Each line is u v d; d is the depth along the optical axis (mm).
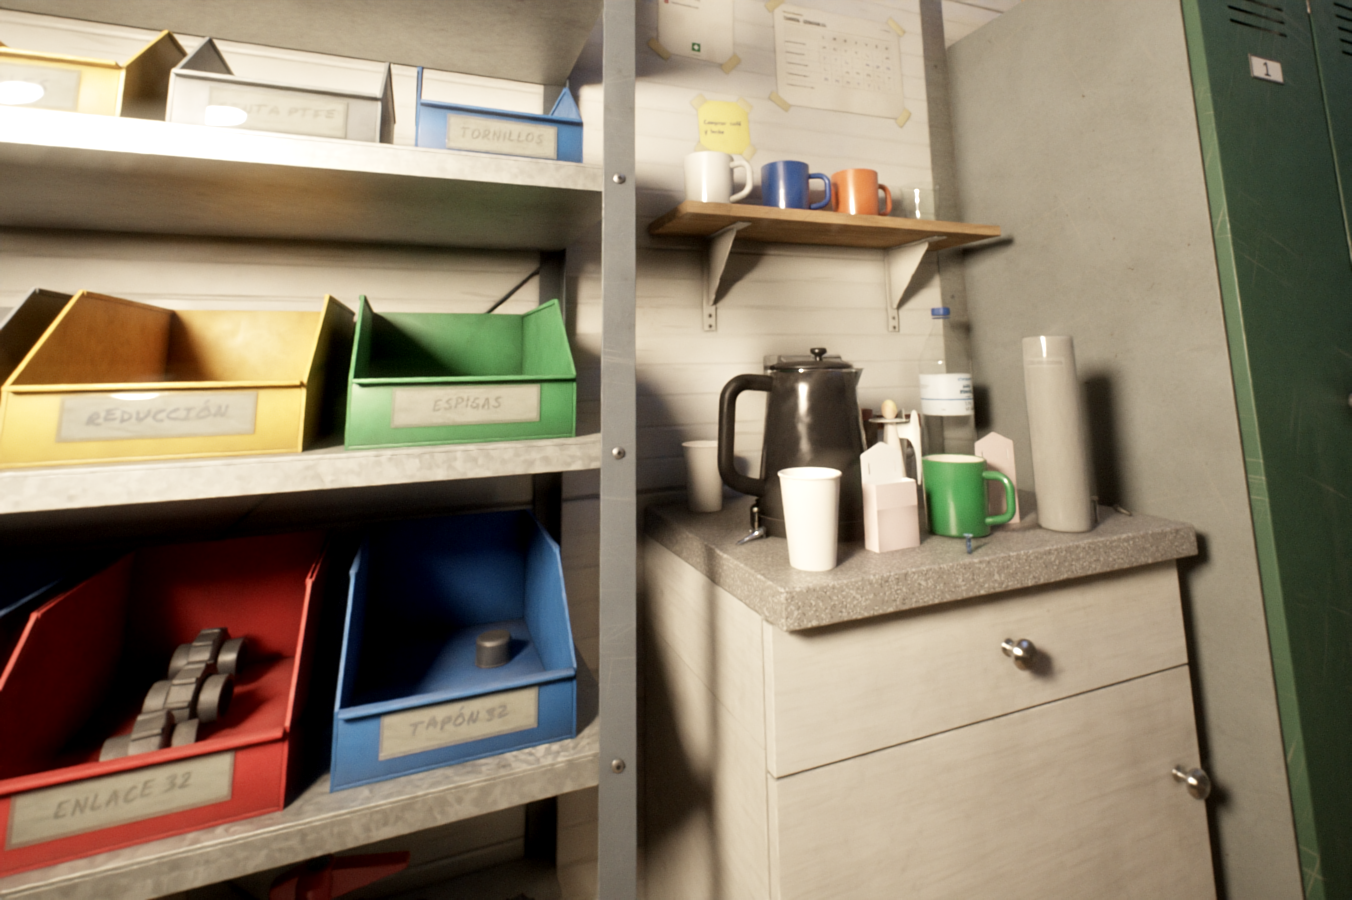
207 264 892
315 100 625
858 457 879
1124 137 1077
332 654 833
